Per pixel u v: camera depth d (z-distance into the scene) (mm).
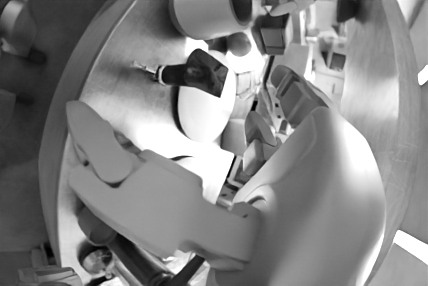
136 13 191
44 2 314
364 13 205
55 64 544
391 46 114
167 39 266
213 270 51
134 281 264
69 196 188
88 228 179
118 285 327
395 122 110
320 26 1933
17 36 124
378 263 87
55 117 325
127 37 200
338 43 1952
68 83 311
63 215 179
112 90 216
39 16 335
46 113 586
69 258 185
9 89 348
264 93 878
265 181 61
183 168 51
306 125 54
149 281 190
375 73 176
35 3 273
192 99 384
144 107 282
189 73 176
